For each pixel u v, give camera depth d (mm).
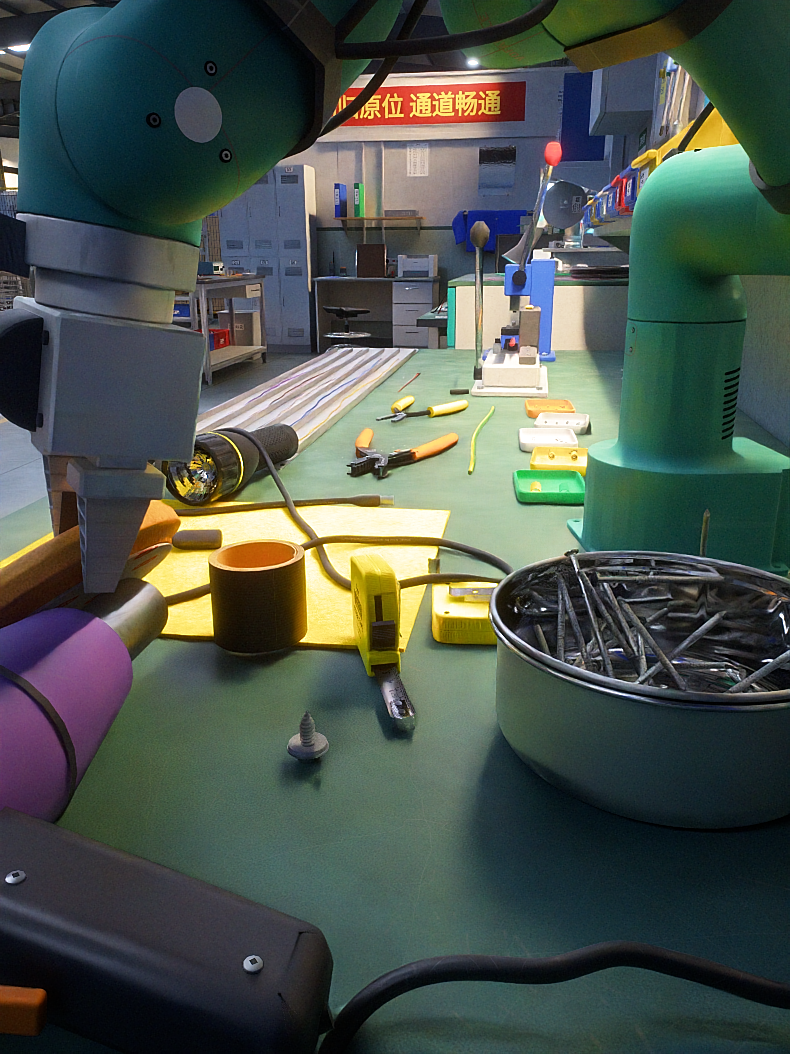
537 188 8540
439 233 8807
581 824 349
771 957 285
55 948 237
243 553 521
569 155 3231
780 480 589
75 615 383
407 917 301
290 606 492
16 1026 231
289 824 350
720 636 453
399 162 8670
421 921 300
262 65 323
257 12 317
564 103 3183
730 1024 261
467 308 2019
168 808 361
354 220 8901
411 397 1275
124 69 304
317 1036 240
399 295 8443
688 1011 265
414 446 1016
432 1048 253
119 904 249
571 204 3416
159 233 364
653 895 311
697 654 463
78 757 329
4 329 356
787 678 425
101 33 309
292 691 454
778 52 404
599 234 1668
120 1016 232
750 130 430
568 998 270
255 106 326
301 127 345
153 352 363
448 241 8816
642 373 604
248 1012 224
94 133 311
